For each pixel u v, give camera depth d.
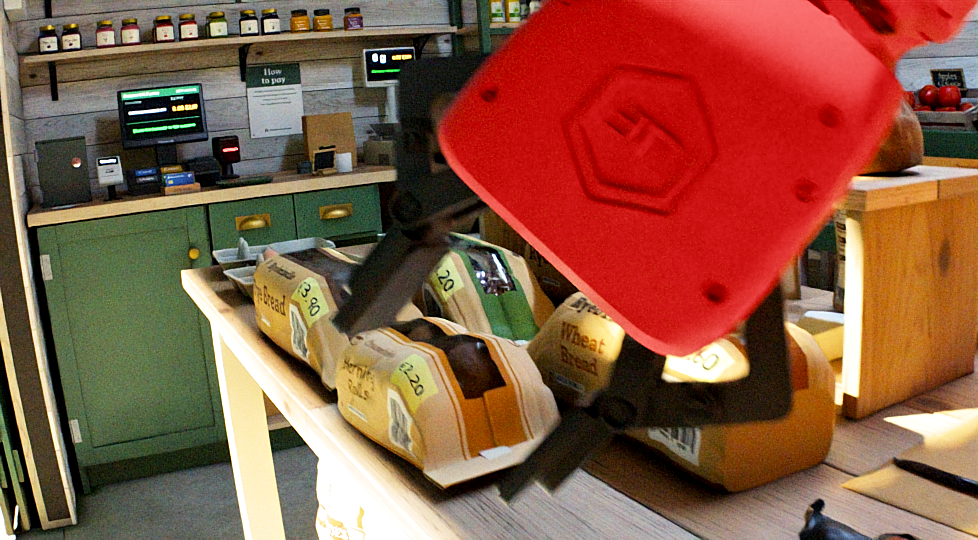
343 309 0.270
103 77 2.882
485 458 0.614
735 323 0.223
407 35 3.222
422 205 0.261
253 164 3.167
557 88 0.229
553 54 0.230
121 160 2.953
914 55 2.757
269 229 2.627
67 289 2.388
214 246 2.559
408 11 3.343
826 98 0.204
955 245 0.677
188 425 2.601
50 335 2.769
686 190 0.217
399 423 0.632
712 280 0.216
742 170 0.211
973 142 2.223
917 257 0.653
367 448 0.682
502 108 0.236
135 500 2.445
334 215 2.682
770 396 0.231
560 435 0.244
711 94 0.213
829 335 0.792
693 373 0.558
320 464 1.571
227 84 3.081
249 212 2.592
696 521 0.518
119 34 2.883
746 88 0.210
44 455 2.222
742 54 0.210
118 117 2.926
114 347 2.471
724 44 0.211
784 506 0.523
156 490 2.516
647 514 0.535
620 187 0.224
